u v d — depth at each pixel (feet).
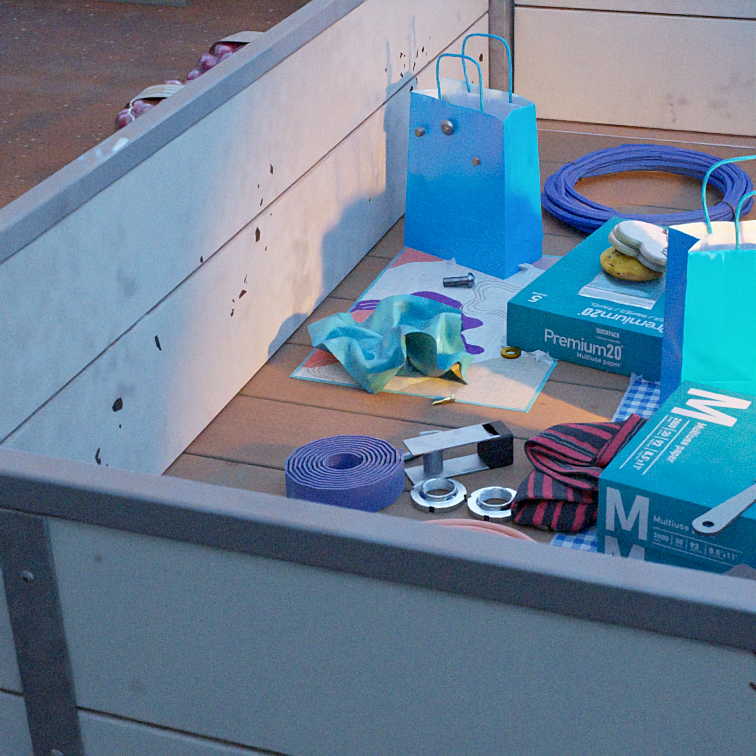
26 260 4.656
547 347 6.348
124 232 5.172
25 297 4.678
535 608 2.996
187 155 5.510
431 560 3.031
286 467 5.476
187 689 3.448
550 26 8.575
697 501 4.677
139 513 3.247
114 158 5.022
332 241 6.877
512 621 3.044
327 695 3.307
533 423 5.915
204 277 5.762
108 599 3.410
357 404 6.093
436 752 3.269
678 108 8.526
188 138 5.499
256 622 3.286
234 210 5.920
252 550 3.183
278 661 3.313
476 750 3.227
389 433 5.891
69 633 3.501
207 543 3.218
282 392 6.200
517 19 8.623
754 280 5.481
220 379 6.008
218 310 5.909
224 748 3.492
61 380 4.932
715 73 8.370
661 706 3.008
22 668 3.589
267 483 5.617
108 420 5.244
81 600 3.441
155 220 5.357
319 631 3.234
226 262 5.917
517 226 6.990
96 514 3.292
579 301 6.340
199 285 5.733
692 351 5.591
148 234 5.325
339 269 6.999
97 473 3.309
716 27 8.261
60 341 4.895
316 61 6.447
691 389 5.270
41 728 3.658
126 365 5.307
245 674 3.365
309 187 6.557
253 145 5.998
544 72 8.704
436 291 6.945
